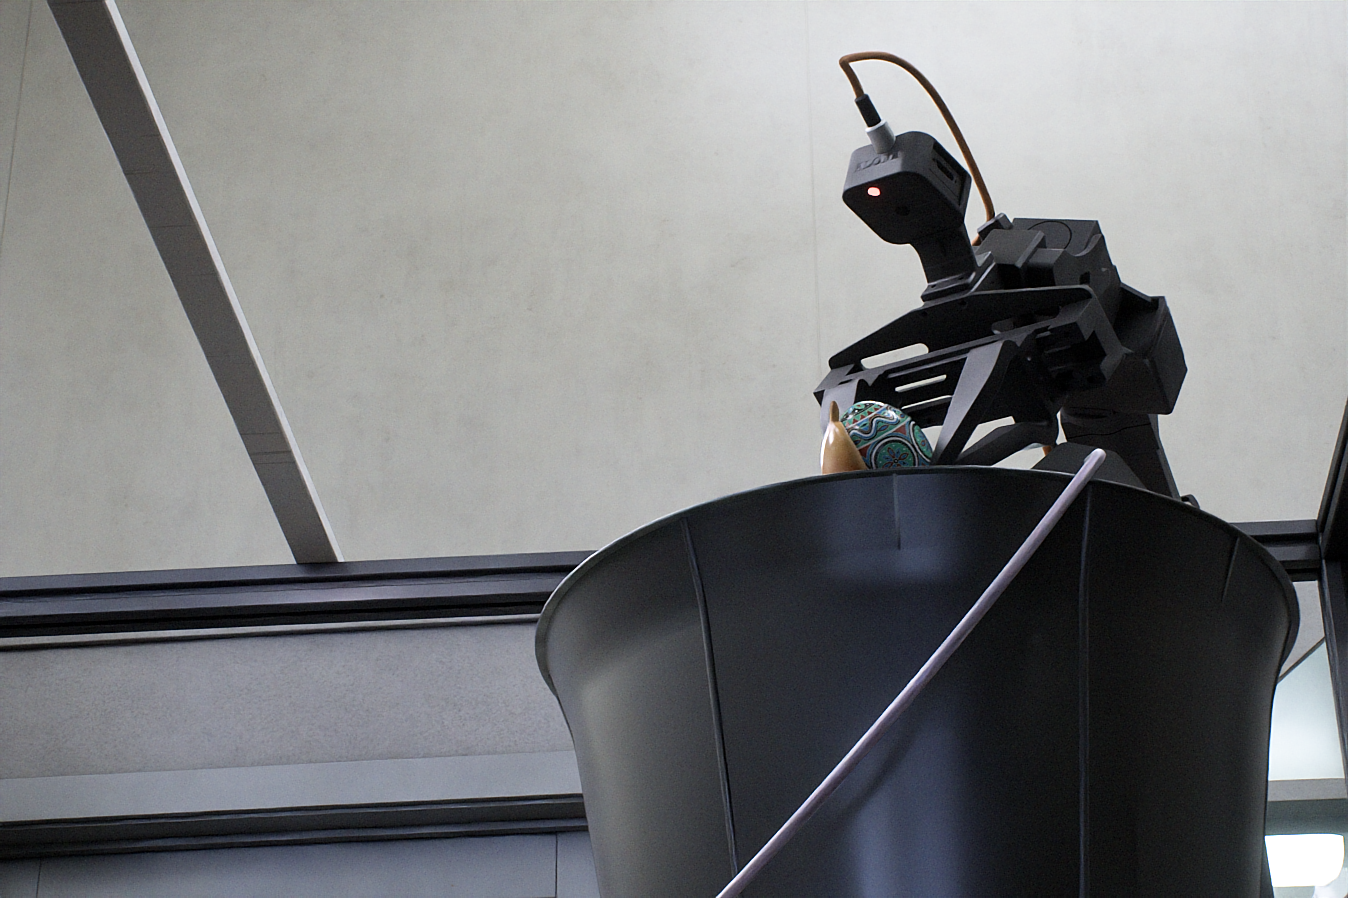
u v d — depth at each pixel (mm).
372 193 4235
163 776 3782
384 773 3752
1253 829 1116
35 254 4239
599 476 3959
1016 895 1025
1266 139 4127
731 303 4078
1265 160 4110
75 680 3881
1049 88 4209
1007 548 1069
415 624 3860
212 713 3836
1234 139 4133
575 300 4107
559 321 4092
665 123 4246
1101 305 1411
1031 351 1277
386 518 3959
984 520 1070
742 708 1070
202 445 4046
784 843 1025
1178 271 4032
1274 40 4212
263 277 4179
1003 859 1029
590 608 1141
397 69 4345
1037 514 1073
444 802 3734
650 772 1097
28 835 3800
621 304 4096
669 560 1105
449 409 4036
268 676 3855
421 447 4010
